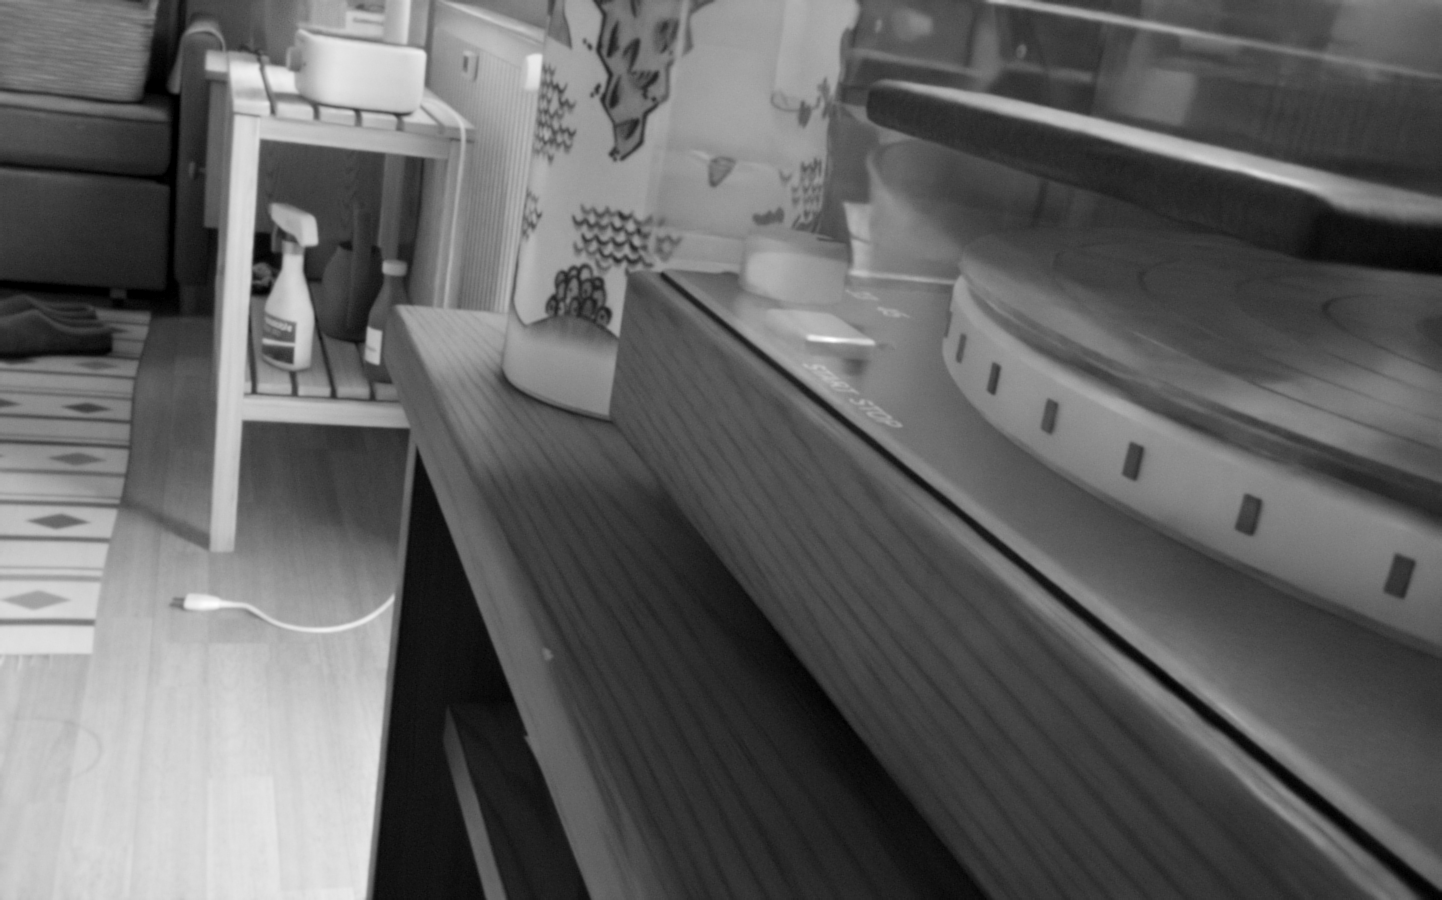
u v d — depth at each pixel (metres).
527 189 0.462
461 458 0.396
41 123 2.950
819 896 0.224
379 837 0.597
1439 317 0.314
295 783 1.526
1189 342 0.238
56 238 3.026
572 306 0.442
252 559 2.045
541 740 0.289
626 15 0.416
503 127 2.072
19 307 2.823
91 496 2.158
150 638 1.779
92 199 3.024
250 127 1.882
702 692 0.284
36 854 1.348
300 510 2.244
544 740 0.287
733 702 0.282
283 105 1.883
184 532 2.097
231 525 2.041
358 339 2.292
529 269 0.455
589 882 0.251
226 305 1.944
